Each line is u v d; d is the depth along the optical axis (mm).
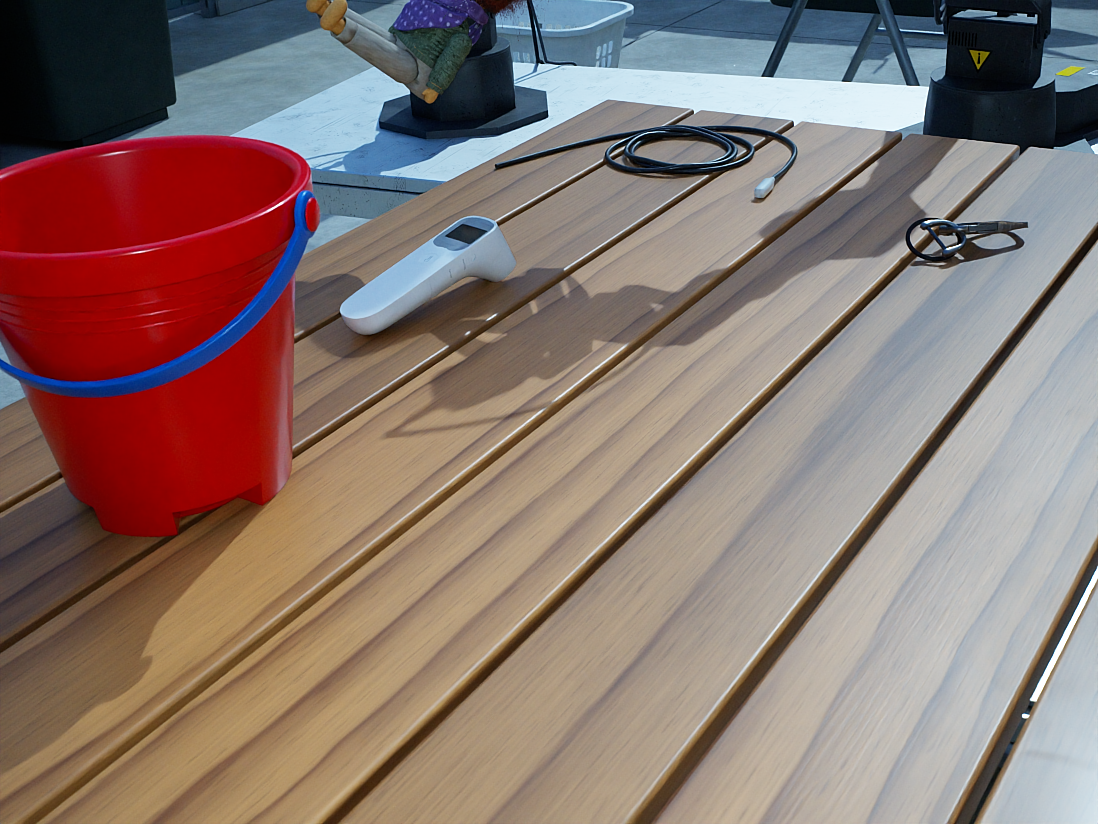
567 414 846
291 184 721
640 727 594
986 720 586
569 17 4269
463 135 1653
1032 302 950
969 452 779
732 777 564
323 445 829
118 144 798
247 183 791
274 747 596
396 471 797
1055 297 955
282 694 627
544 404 859
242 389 723
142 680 642
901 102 1676
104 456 720
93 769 595
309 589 699
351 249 1112
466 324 971
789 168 1225
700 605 668
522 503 759
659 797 566
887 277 1010
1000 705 593
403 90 1855
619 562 704
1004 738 589
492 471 791
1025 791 548
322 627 670
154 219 812
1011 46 1416
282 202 691
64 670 652
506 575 699
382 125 1700
